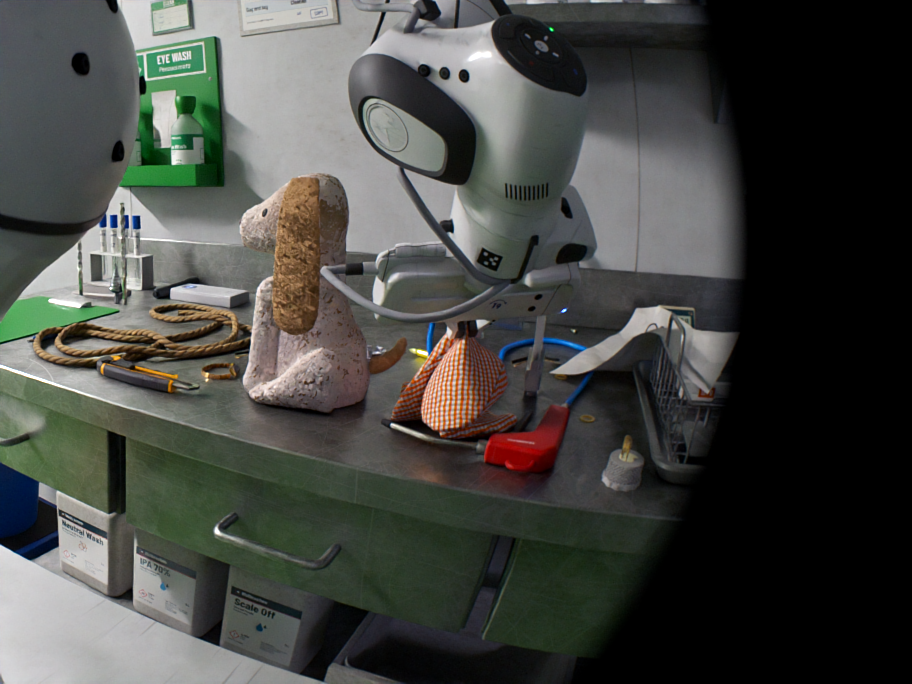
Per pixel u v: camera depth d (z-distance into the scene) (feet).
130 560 3.943
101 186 0.508
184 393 2.313
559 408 1.462
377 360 1.992
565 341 2.195
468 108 1.013
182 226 4.555
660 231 2.036
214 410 2.117
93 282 4.729
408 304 1.479
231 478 1.997
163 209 4.671
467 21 1.129
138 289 4.376
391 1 3.143
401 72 1.108
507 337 2.488
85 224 0.524
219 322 3.258
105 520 3.847
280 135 3.870
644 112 2.042
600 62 2.211
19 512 5.059
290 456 1.723
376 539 1.580
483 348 1.577
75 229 0.513
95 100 0.458
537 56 0.849
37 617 1.242
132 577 3.979
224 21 4.064
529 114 0.876
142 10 4.585
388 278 1.458
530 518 1.134
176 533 2.203
